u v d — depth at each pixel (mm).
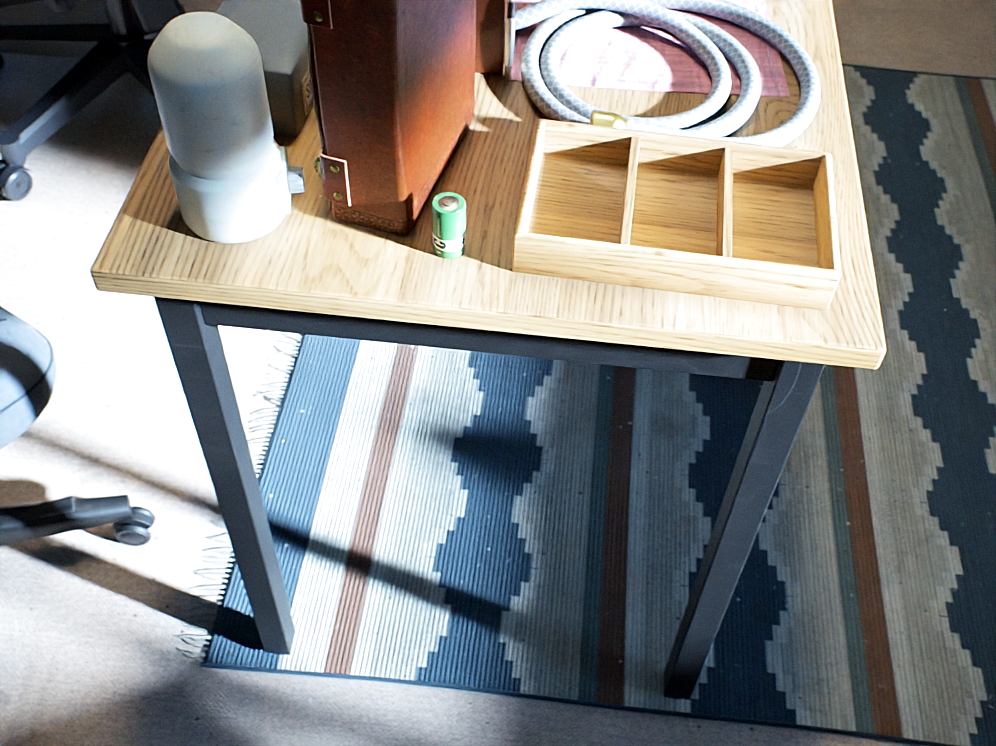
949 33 2469
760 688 1438
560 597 1512
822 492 1642
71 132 2121
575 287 858
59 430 1665
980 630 1504
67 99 1981
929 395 1773
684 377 1776
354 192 866
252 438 1670
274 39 939
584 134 929
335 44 763
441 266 867
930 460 1689
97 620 1467
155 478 1616
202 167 814
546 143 942
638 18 1082
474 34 915
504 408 1720
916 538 1596
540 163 942
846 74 2342
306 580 1513
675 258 831
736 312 847
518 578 1528
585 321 837
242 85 775
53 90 1987
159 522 1568
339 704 1406
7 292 1844
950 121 2249
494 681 1429
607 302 849
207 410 1027
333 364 1764
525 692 1422
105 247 865
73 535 1549
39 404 1182
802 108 990
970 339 1857
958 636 1497
